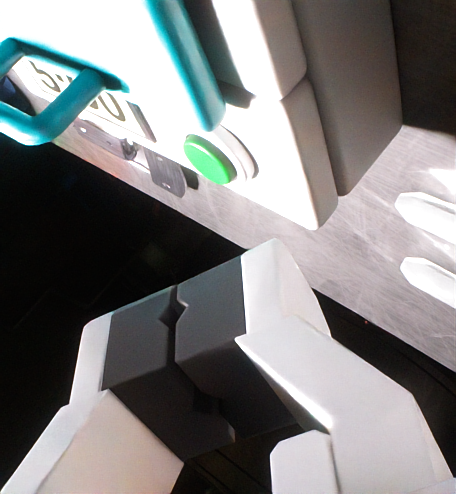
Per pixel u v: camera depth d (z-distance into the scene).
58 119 0.171
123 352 0.085
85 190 2.896
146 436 0.087
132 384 0.082
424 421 0.057
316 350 0.066
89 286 3.560
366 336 2.129
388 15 0.162
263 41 0.134
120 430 0.083
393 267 0.293
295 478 0.057
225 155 0.182
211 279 0.085
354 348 2.126
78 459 0.079
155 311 0.088
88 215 3.280
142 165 0.394
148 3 0.128
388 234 0.272
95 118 0.244
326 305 2.262
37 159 2.873
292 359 0.067
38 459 0.079
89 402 0.082
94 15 0.145
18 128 0.173
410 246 0.267
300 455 0.058
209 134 0.179
